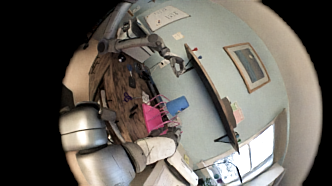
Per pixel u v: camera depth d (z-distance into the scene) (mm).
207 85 554
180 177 388
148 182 219
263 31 302
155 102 606
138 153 102
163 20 528
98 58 251
